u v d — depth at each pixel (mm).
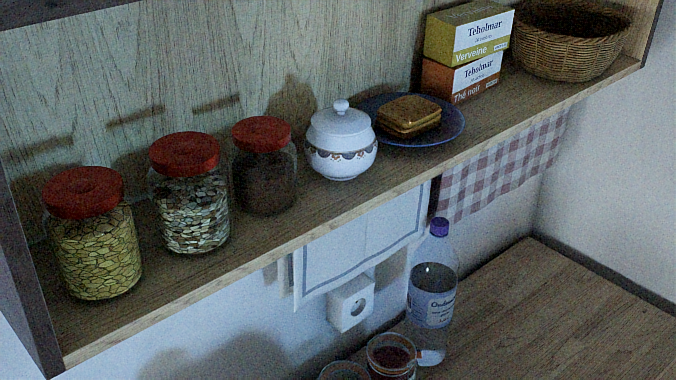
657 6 1153
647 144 1386
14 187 707
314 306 1204
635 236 1487
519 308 1442
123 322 652
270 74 875
